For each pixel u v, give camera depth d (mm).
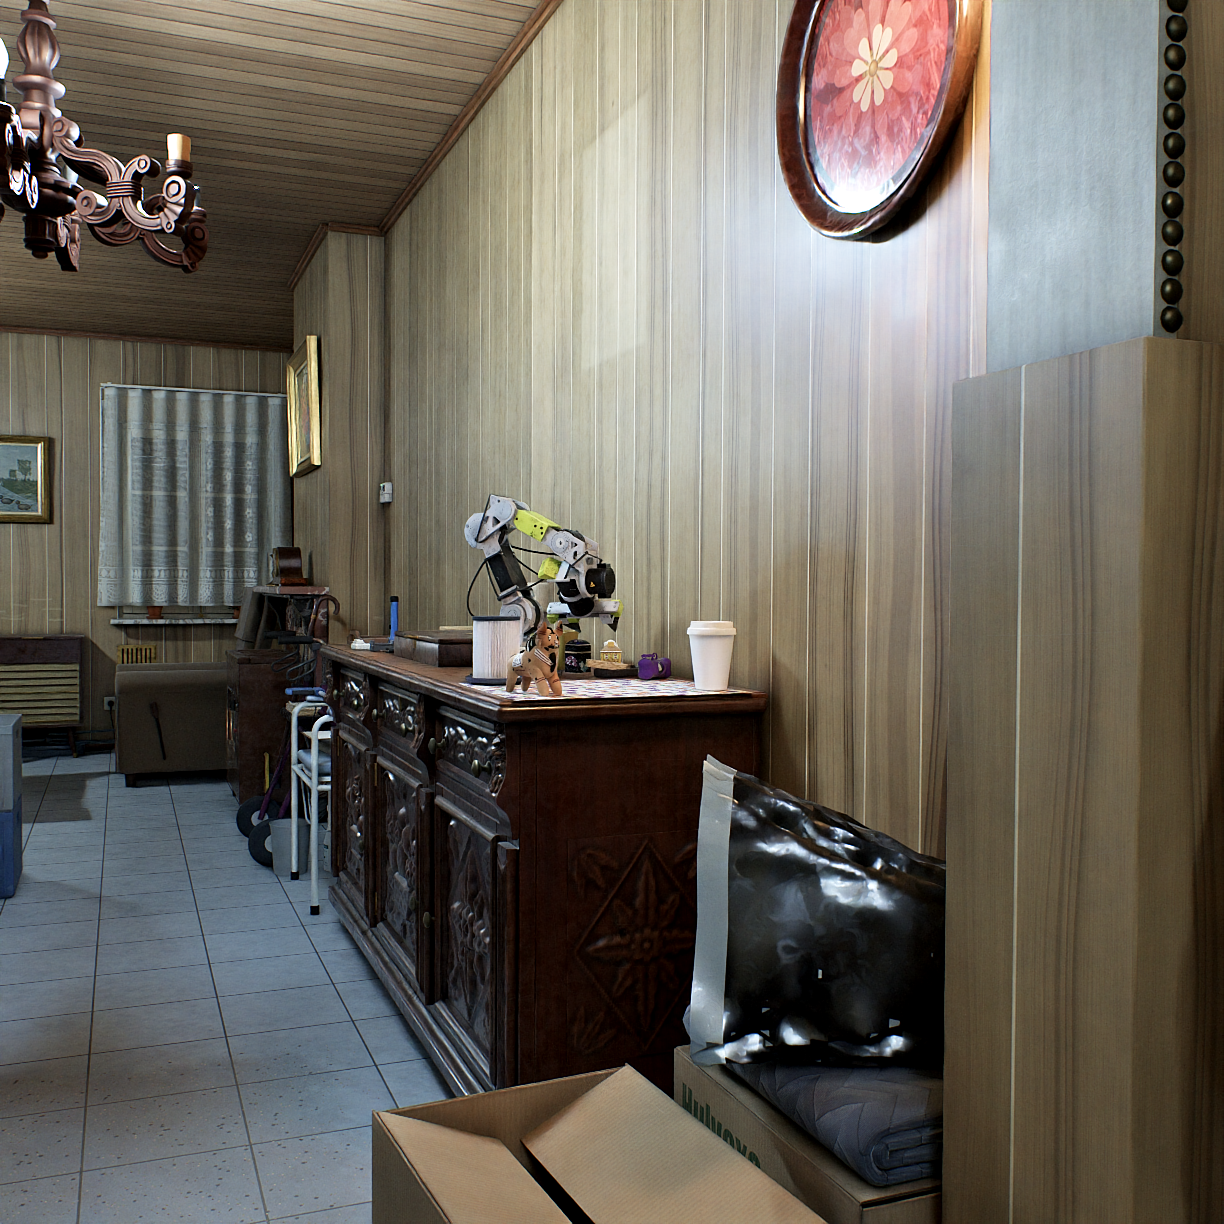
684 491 2600
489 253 3968
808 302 2128
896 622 1890
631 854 2173
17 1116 2494
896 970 1439
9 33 3588
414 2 3381
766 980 1455
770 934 1469
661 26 2700
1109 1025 1070
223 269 6276
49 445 7832
